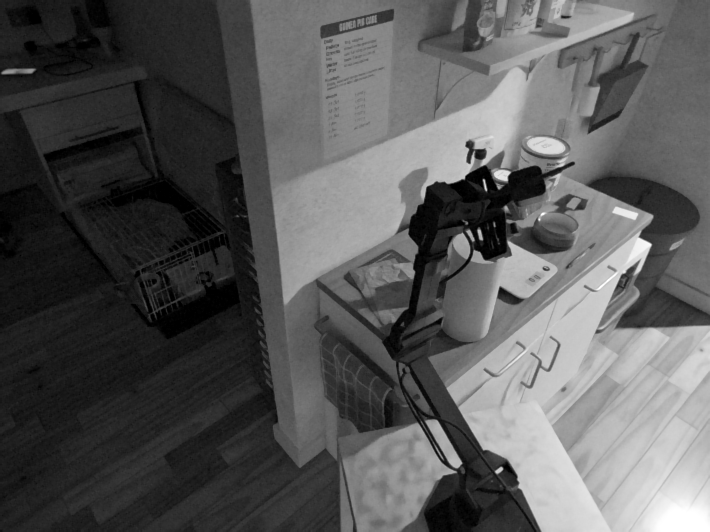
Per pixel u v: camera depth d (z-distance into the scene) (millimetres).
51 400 1999
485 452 932
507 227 816
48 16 2809
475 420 1172
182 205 2779
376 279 1316
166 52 2392
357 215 1339
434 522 992
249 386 2059
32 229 2820
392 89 1194
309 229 1242
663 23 2015
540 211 1567
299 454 1747
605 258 1435
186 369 2118
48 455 1828
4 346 2199
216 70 2099
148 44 2510
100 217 2589
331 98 1084
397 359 971
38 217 2904
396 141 1296
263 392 2038
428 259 802
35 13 2733
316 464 1814
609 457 1852
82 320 2317
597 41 1697
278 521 1666
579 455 1856
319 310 1435
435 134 1390
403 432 1147
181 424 1926
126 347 2202
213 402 2000
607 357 2199
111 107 2705
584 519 1010
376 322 1209
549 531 992
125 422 1930
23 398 2005
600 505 1722
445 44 1156
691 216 2103
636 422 1963
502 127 1603
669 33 2059
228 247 2516
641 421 1966
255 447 1860
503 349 1271
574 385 2087
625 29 1787
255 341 1766
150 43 2486
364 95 1143
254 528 1648
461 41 1173
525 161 1605
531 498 1040
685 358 2203
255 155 1086
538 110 1701
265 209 1161
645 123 2266
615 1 1682
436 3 1153
